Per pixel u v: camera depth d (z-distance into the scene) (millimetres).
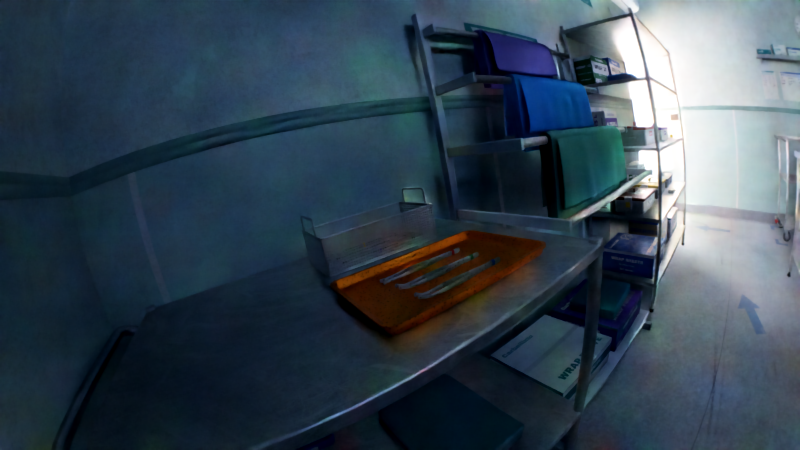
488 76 818
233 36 672
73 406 197
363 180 922
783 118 1089
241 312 443
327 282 508
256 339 354
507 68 968
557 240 474
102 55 483
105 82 507
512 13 1199
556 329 1189
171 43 587
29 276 276
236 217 750
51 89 375
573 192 838
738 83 1504
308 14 765
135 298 620
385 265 497
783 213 1336
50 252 368
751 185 1698
